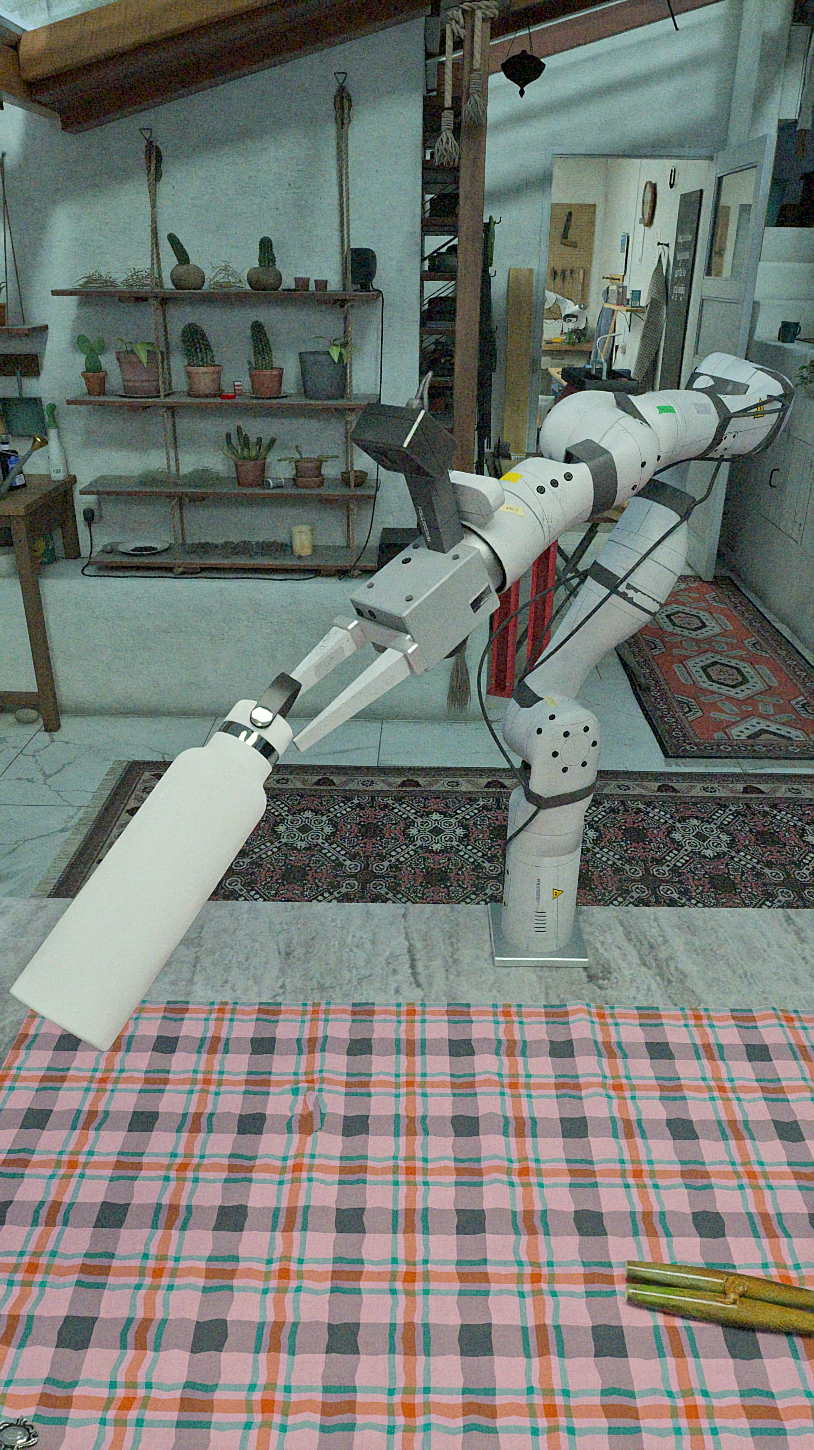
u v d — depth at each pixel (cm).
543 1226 89.3
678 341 576.2
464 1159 95.9
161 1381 76.4
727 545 536.7
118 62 267.1
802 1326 79.4
